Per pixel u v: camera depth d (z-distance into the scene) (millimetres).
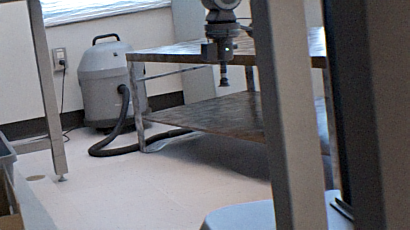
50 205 2500
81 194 2574
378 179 627
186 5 3643
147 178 2643
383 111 617
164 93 3936
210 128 2566
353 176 665
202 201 2267
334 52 1178
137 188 2533
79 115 3865
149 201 2359
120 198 2446
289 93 863
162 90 3932
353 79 636
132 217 2223
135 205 2340
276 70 857
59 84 3828
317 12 3518
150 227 2105
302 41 858
